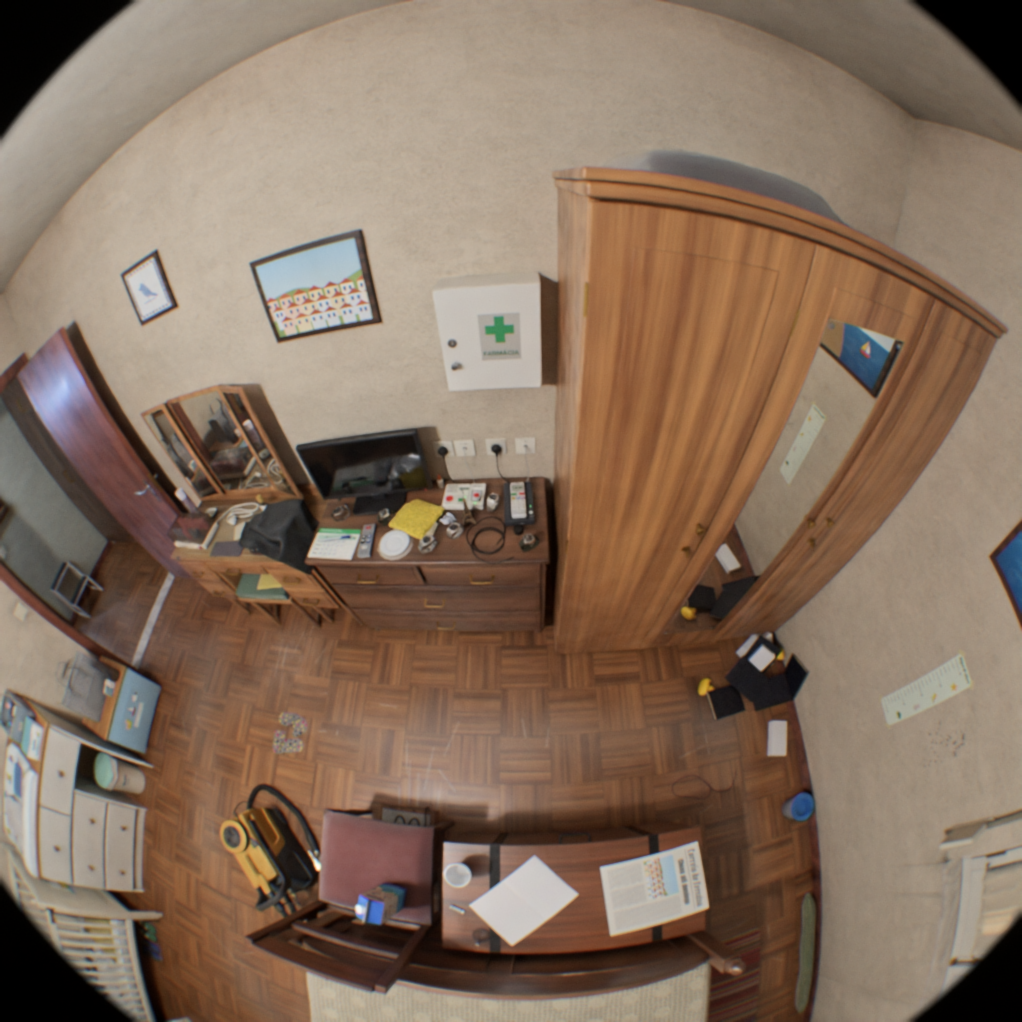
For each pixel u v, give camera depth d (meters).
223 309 0.975
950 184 0.327
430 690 1.775
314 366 1.208
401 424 1.433
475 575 1.442
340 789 1.408
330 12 0.269
